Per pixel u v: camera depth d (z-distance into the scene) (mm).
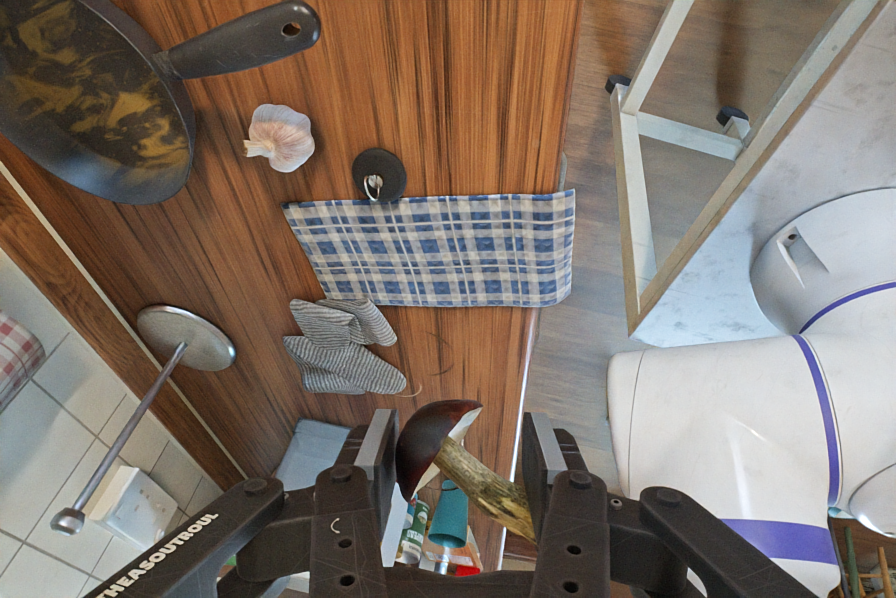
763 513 401
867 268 475
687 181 1412
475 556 1192
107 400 756
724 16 1108
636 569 111
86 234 623
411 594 86
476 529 1160
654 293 686
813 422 414
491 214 488
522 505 148
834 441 408
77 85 461
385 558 795
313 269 588
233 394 873
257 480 115
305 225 538
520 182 460
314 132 459
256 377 814
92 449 739
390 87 415
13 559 636
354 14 378
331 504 109
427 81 406
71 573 725
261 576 112
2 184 564
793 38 1116
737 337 691
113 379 763
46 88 470
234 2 387
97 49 431
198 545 96
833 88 444
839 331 462
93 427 736
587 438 2536
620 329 1905
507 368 676
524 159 443
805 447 416
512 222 491
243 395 869
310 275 606
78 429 711
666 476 449
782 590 86
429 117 429
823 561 393
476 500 145
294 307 634
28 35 433
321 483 117
